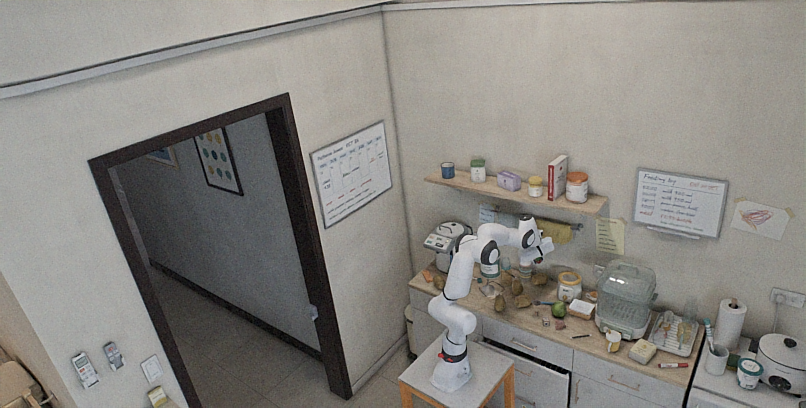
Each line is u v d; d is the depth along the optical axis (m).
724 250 2.284
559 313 2.631
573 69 2.393
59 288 1.824
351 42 2.813
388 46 3.035
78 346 1.914
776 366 2.028
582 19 2.274
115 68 1.835
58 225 1.787
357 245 3.176
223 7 1.950
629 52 2.206
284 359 3.808
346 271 3.136
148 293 2.106
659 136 2.270
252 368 3.755
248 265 3.862
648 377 2.268
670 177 2.302
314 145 2.727
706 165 2.190
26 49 1.458
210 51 2.150
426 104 3.032
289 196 2.791
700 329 2.454
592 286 2.821
